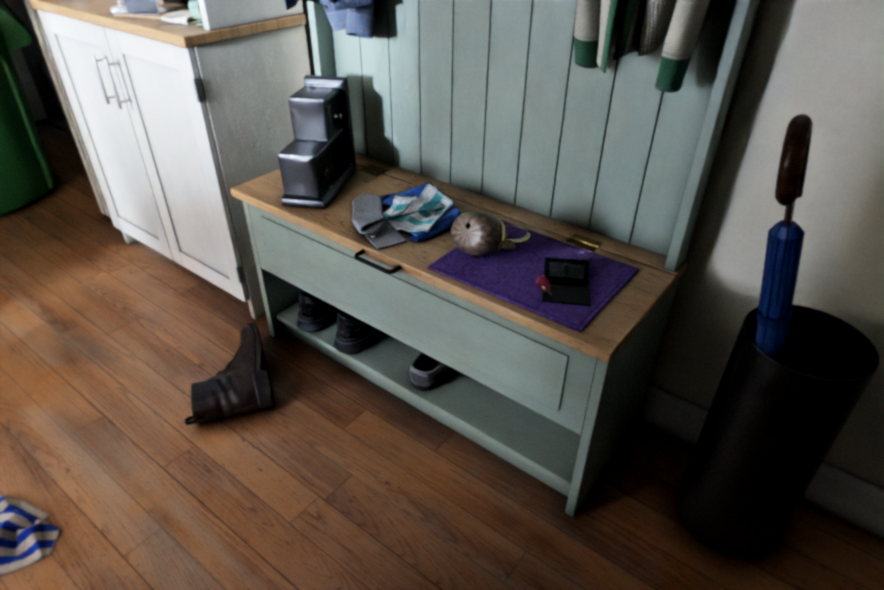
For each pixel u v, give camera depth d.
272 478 1.310
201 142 1.462
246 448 1.378
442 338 1.223
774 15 0.930
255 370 1.481
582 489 1.205
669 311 1.256
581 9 0.979
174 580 1.119
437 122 1.402
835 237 1.021
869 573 1.144
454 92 1.332
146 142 1.642
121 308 1.817
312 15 1.418
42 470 1.322
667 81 0.916
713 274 1.188
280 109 1.575
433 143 1.439
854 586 1.123
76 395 1.512
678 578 1.132
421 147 1.470
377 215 1.304
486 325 1.122
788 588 1.118
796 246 0.815
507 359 1.130
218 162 1.485
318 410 1.479
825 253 1.043
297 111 1.347
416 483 1.303
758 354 0.945
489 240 1.096
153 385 1.545
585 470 1.159
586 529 1.215
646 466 1.348
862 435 1.152
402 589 1.109
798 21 0.915
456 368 1.246
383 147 1.551
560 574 1.136
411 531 1.208
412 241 1.233
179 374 1.580
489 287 1.090
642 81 1.067
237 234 1.611
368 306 1.335
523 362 1.106
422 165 1.495
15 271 1.980
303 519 1.228
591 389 1.036
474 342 1.166
